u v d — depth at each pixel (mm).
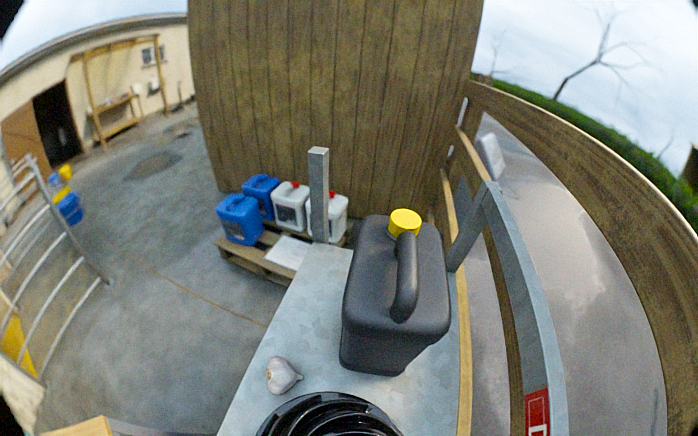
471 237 477
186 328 993
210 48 1159
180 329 978
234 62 1213
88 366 565
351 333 238
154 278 1188
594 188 204
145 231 1500
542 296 206
